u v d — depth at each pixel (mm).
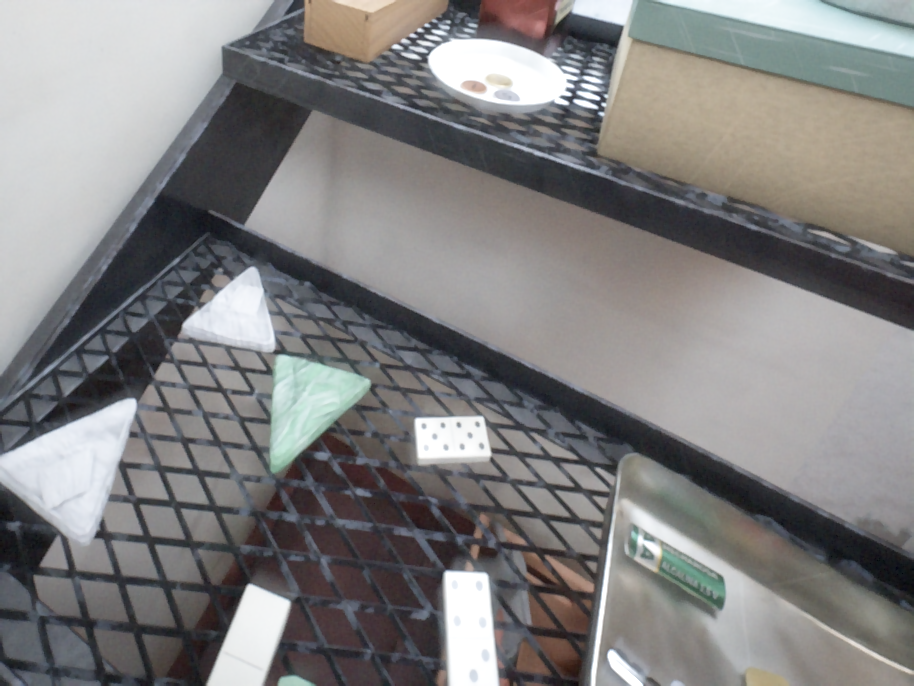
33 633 261
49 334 369
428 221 787
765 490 334
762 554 301
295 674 256
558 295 733
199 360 631
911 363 571
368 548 1020
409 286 849
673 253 641
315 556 294
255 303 413
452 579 285
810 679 273
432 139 381
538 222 707
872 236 305
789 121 302
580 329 737
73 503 292
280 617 265
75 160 399
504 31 476
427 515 1039
